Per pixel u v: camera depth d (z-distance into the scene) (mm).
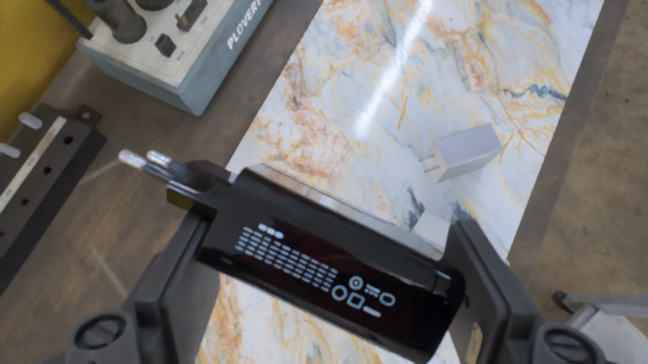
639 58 1372
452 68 462
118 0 384
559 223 1233
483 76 455
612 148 1288
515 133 433
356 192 427
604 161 1278
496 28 472
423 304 98
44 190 426
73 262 433
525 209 411
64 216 450
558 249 1211
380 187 427
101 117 483
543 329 81
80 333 79
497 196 414
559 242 1217
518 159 424
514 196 413
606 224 1221
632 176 1257
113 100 489
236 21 446
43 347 409
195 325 104
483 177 421
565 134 431
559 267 1196
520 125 435
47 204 432
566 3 475
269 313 398
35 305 423
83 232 442
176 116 476
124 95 490
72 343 75
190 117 474
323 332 389
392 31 483
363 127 449
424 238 395
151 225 438
